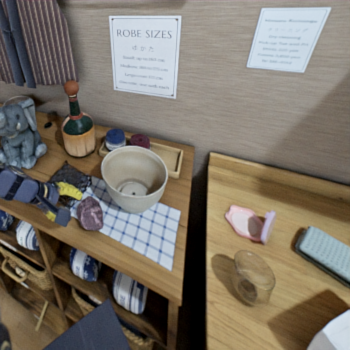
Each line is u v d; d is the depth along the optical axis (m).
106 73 0.813
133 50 0.726
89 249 0.545
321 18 0.501
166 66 0.700
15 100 1.012
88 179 0.701
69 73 0.800
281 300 0.483
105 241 0.555
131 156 0.677
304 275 0.511
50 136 0.905
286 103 0.602
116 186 0.659
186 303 1.120
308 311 0.469
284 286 0.499
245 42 0.581
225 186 0.692
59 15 0.720
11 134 0.688
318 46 0.525
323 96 0.562
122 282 0.644
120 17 0.697
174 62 0.684
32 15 0.732
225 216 0.615
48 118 1.009
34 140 0.793
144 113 0.816
